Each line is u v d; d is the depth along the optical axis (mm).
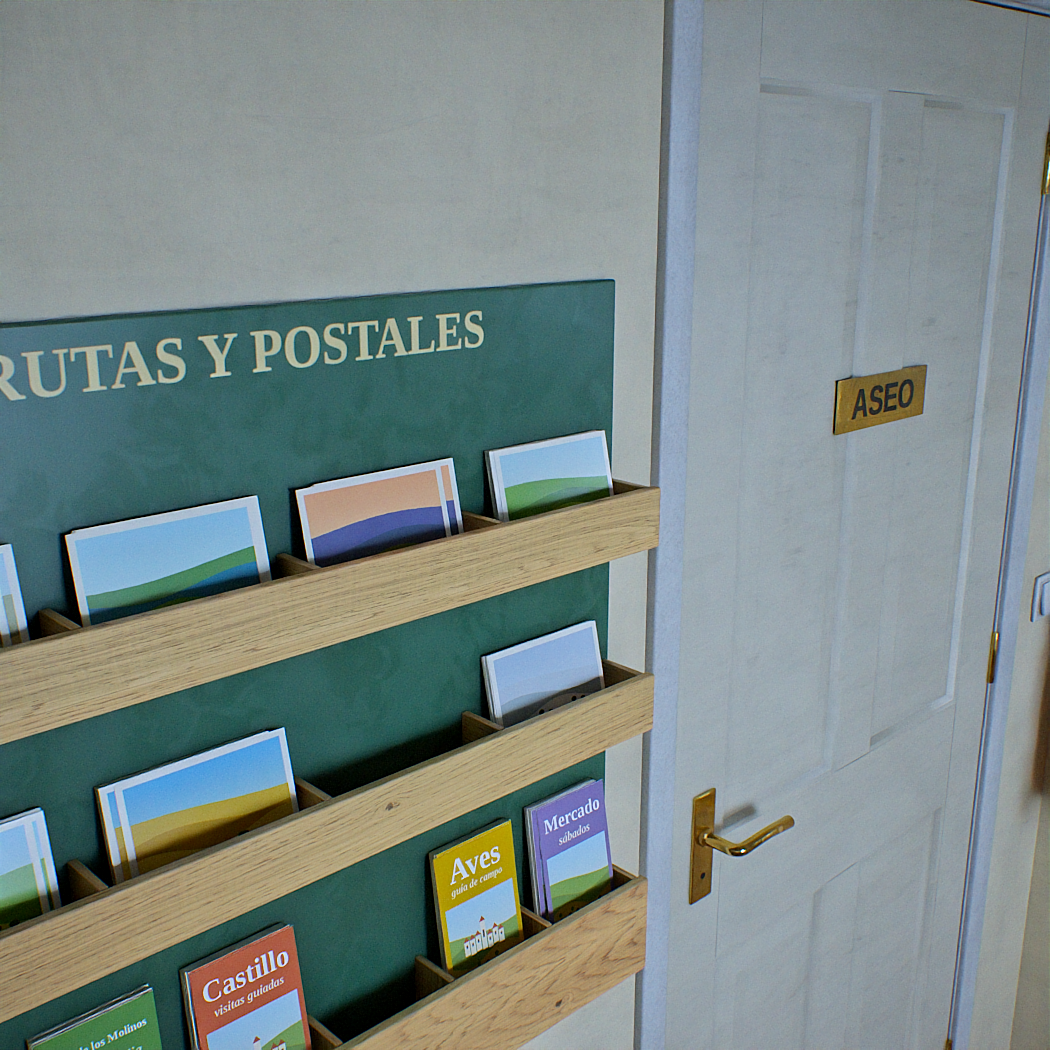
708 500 1402
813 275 1466
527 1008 1223
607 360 1213
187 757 963
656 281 1261
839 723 1720
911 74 1520
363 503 1019
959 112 1641
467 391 1093
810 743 1682
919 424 1717
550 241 1149
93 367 849
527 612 1205
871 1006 1987
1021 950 2404
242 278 934
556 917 1277
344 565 957
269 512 973
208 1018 1005
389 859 1141
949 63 1577
